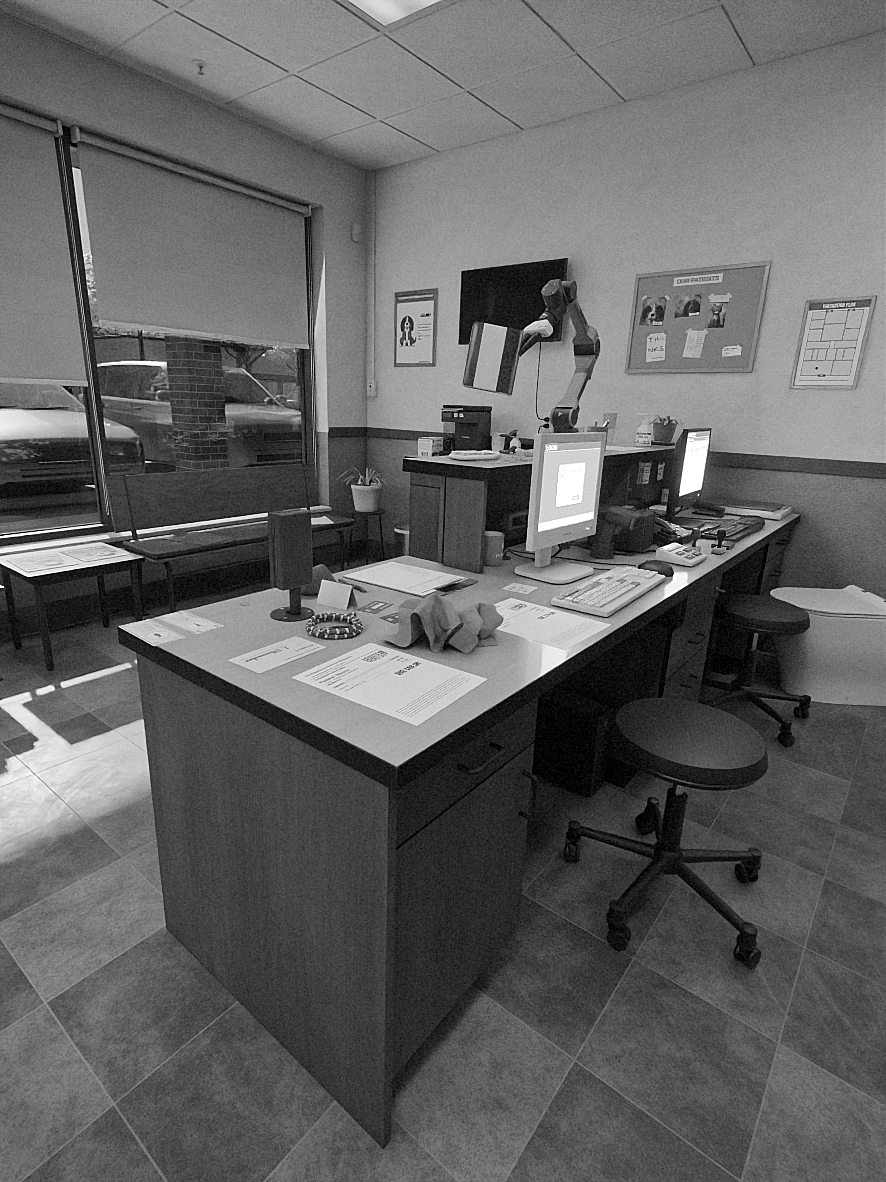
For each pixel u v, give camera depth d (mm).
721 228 3079
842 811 2040
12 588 3158
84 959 1419
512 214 3738
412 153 3966
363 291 4538
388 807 886
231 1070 1198
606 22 2567
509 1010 1332
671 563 2028
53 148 3016
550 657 1236
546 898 1634
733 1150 1101
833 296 2859
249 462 8177
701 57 2801
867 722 2637
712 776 1376
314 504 4390
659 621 1940
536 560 1852
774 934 1551
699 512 3012
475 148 3801
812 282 2897
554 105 3277
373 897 951
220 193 3685
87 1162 1053
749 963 1436
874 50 2616
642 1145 1102
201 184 3589
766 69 2848
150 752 1356
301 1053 1199
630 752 1473
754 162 2944
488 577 1790
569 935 1524
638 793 2092
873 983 1431
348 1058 1093
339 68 2990
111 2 2565
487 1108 1148
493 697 1060
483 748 1107
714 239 3107
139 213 3363
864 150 2695
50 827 1838
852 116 2698
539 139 3548
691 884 1559
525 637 1337
